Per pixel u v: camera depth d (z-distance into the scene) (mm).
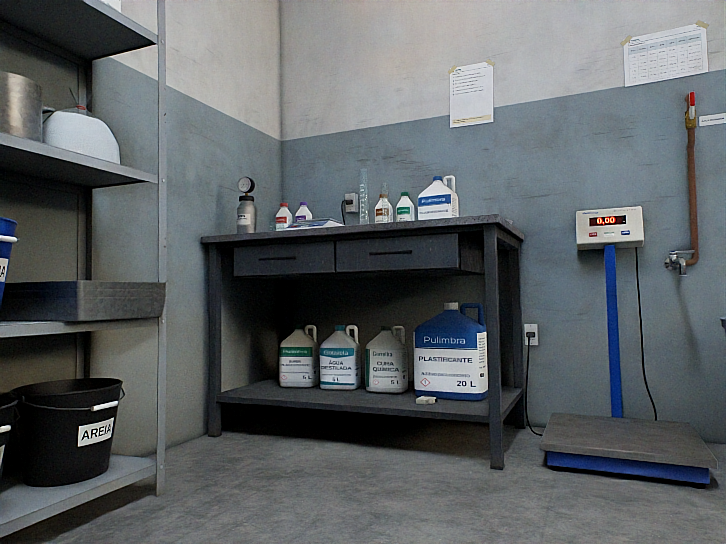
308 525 1416
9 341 1619
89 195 1861
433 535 1347
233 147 2644
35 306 1428
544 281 2440
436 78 2689
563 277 2408
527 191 2487
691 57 2244
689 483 1683
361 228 2053
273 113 2988
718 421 2157
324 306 2894
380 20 2827
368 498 1596
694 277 2208
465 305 2239
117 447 1958
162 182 1710
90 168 1603
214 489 1697
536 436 2271
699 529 1379
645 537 1333
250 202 2406
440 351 2163
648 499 1575
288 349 2514
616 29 2365
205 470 1887
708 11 2231
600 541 1311
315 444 2190
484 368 2147
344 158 2881
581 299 2375
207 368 2412
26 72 1700
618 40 2360
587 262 2371
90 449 1508
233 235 2297
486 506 1526
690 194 2201
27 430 1459
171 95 2269
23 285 1447
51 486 1466
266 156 2908
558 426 2031
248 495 1639
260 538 1346
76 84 1858
